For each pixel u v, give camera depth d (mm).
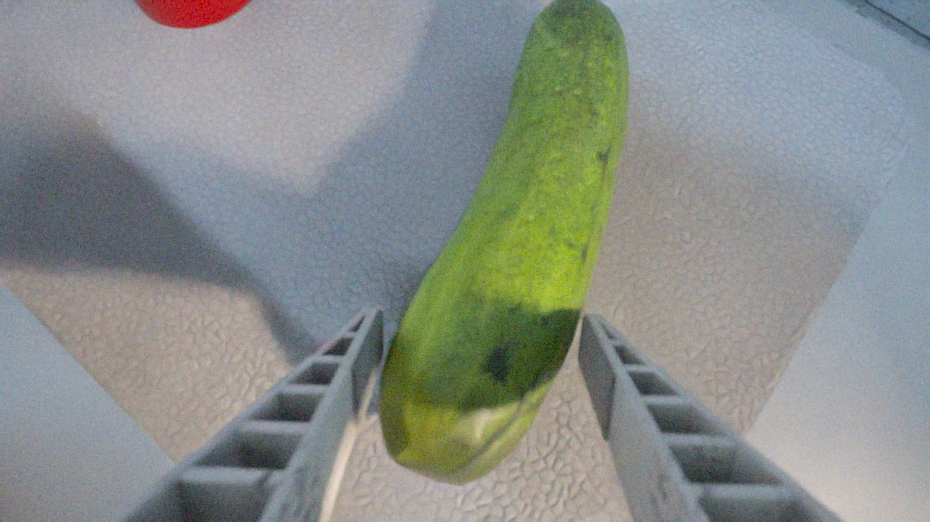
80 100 210
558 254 141
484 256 139
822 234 190
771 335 177
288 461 93
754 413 168
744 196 195
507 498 159
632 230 190
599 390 124
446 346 129
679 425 104
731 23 224
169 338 176
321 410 97
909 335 181
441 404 124
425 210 193
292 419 106
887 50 226
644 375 115
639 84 213
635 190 196
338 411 104
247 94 211
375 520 157
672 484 80
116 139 203
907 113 208
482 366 127
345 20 224
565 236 144
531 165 153
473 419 124
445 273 143
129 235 189
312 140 203
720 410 168
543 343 134
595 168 157
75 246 187
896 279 188
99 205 193
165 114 207
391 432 130
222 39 221
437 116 207
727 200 194
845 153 202
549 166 152
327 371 117
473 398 125
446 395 125
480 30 222
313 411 105
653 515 88
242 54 218
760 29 223
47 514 161
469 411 124
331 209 193
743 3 228
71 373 176
